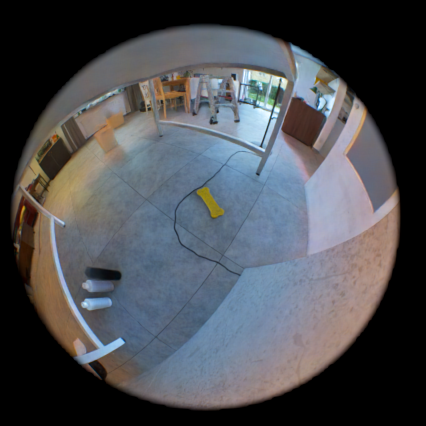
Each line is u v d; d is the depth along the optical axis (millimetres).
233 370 61
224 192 765
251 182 814
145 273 531
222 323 237
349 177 279
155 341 350
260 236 631
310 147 1322
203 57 181
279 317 104
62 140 923
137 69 178
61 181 992
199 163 900
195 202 728
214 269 554
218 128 1261
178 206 714
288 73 110
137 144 1118
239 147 1038
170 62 210
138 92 1792
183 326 413
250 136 1191
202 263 567
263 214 695
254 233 639
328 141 966
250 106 2379
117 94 1465
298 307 88
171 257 577
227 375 54
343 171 327
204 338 230
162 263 561
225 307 316
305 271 123
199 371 90
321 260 102
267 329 103
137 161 945
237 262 569
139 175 851
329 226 422
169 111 1826
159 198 742
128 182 820
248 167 893
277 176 864
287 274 164
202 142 1066
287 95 273
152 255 578
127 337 330
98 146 1311
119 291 468
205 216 685
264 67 187
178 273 541
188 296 490
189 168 871
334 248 87
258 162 934
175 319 429
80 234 603
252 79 1518
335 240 347
